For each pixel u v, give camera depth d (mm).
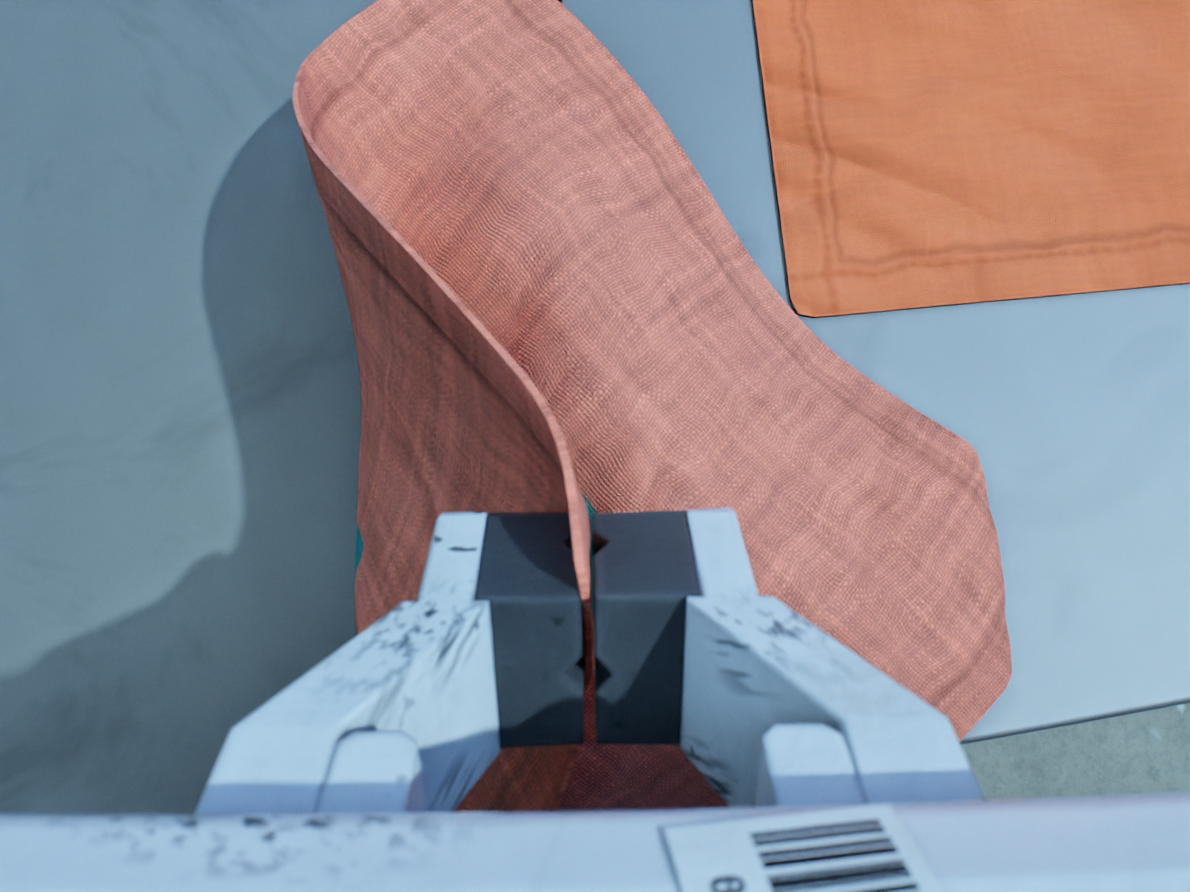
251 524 177
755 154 191
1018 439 176
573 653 88
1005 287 182
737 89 194
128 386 184
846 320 182
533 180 163
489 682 88
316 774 65
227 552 176
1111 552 171
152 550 177
